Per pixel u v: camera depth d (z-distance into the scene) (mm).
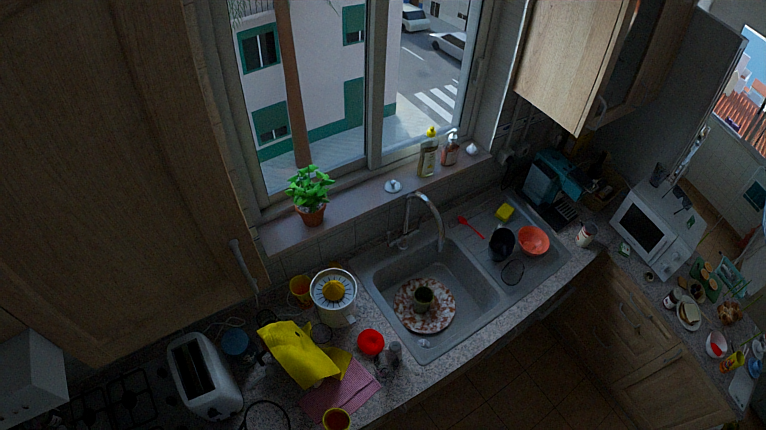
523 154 1623
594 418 1800
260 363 1029
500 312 1299
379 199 1311
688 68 1201
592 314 1777
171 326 613
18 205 269
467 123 1480
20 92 204
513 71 1204
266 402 1048
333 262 1354
